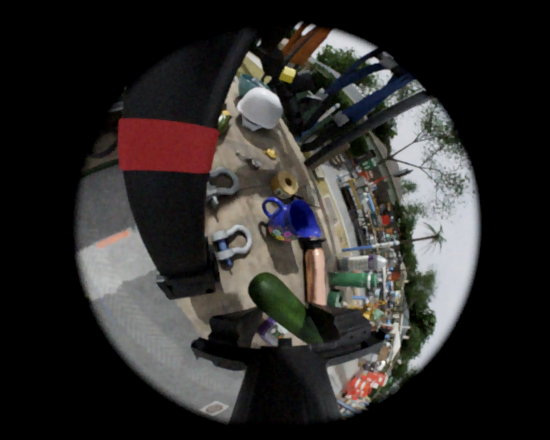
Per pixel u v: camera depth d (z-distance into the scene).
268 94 0.280
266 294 0.113
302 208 0.310
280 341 0.055
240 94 0.377
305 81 0.171
